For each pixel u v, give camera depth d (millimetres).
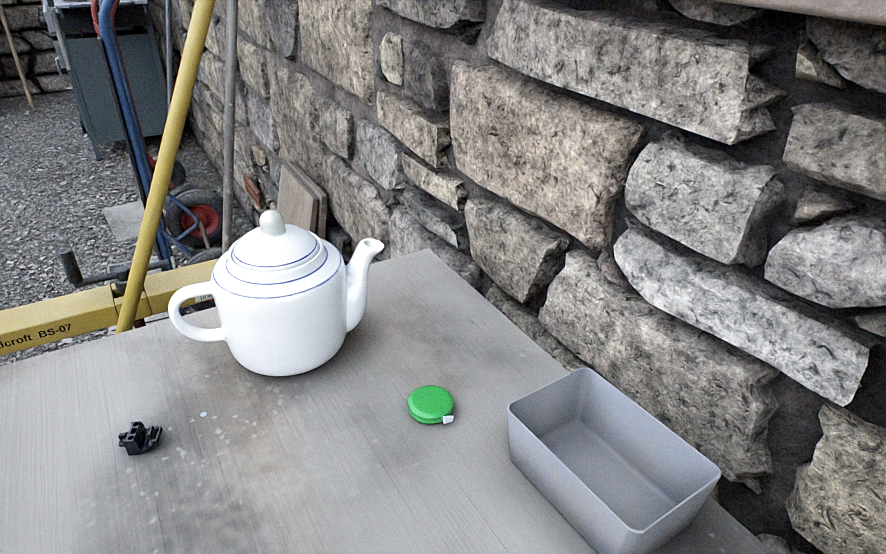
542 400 575
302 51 1536
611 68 636
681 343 652
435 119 1045
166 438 599
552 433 605
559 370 694
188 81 980
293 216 1732
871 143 432
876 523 514
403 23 1046
